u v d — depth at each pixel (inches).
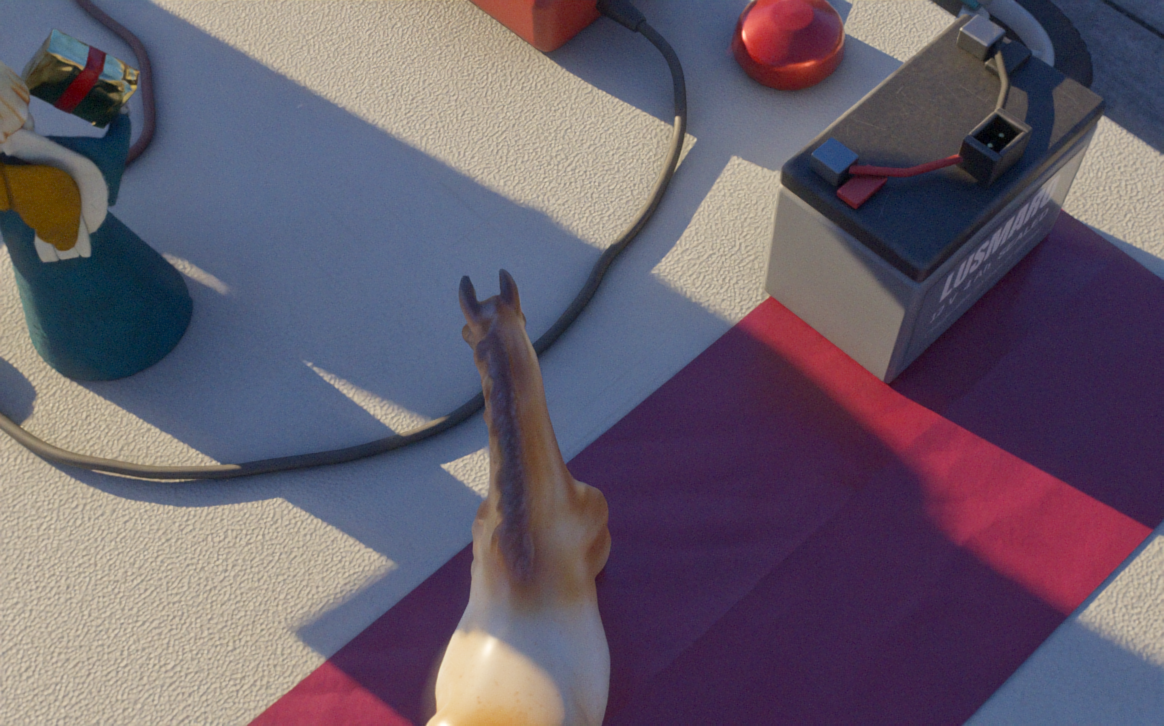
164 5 28.18
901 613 21.32
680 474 22.59
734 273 24.58
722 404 23.22
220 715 20.82
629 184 25.63
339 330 24.19
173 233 25.32
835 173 20.95
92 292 22.47
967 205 20.96
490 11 27.34
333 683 20.99
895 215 20.90
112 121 21.12
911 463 22.58
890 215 20.90
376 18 27.87
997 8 65.01
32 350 24.13
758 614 21.34
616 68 27.06
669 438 22.93
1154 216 24.97
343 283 24.68
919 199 21.04
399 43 27.52
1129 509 22.10
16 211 21.01
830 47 26.17
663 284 24.50
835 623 21.26
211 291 24.66
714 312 24.18
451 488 22.60
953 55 22.46
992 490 22.32
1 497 22.73
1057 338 23.70
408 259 24.91
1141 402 23.05
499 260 24.85
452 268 24.78
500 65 27.17
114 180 21.26
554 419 23.20
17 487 22.81
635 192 25.53
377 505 22.48
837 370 23.50
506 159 26.00
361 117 26.59
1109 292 24.14
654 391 23.42
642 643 21.18
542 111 26.56
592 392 23.44
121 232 22.71
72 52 20.11
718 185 25.57
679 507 22.30
